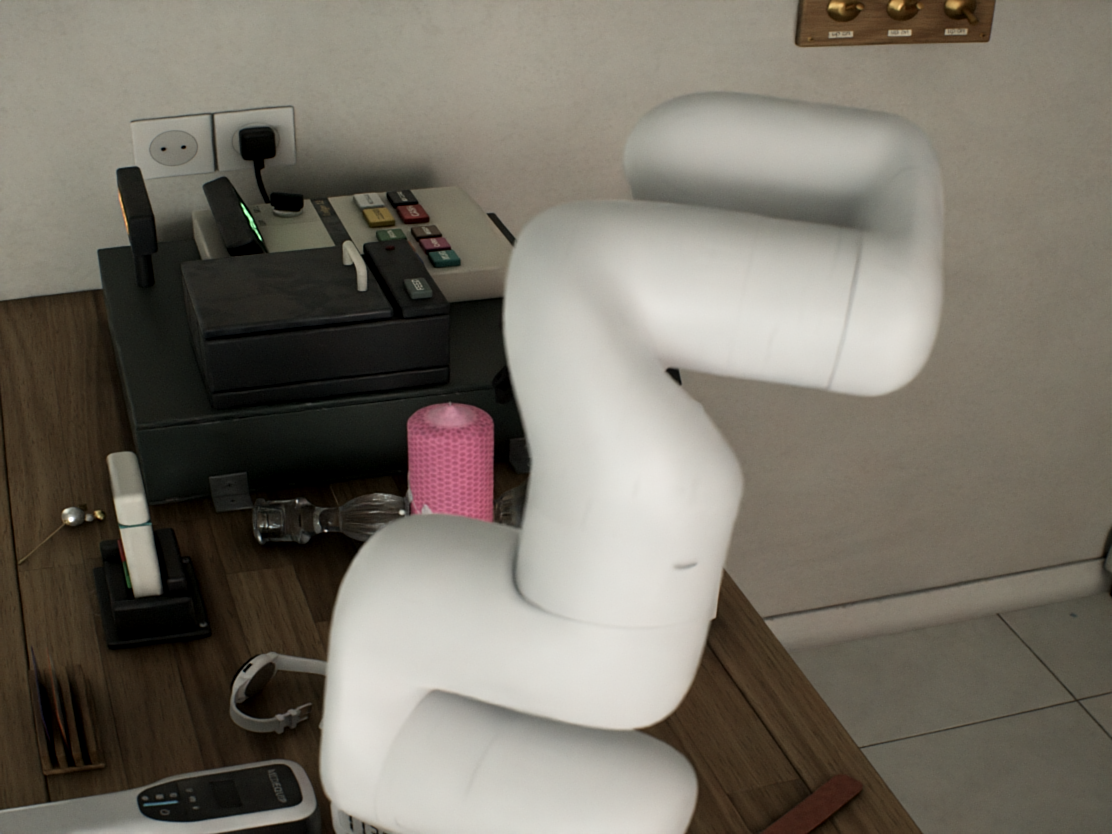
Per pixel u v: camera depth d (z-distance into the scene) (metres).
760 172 0.728
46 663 1.199
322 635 1.244
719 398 2.157
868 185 0.720
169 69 1.639
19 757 1.102
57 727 1.103
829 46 1.843
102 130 1.663
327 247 1.452
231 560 1.330
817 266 0.650
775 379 0.681
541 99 1.789
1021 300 2.195
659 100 1.831
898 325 0.645
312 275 1.399
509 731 0.735
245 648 1.226
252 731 1.140
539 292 0.641
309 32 1.657
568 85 1.786
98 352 1.651
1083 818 2.190
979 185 2.042
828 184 0.725
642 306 0.654
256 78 1.675
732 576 2.396
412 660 0.702
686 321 0.657
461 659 0.689
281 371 1.352
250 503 1.402
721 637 1.253
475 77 1.748
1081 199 2.105
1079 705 2.419
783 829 1.053
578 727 0.741
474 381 1.415
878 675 2.487
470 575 0.692
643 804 0.708
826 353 0.655
